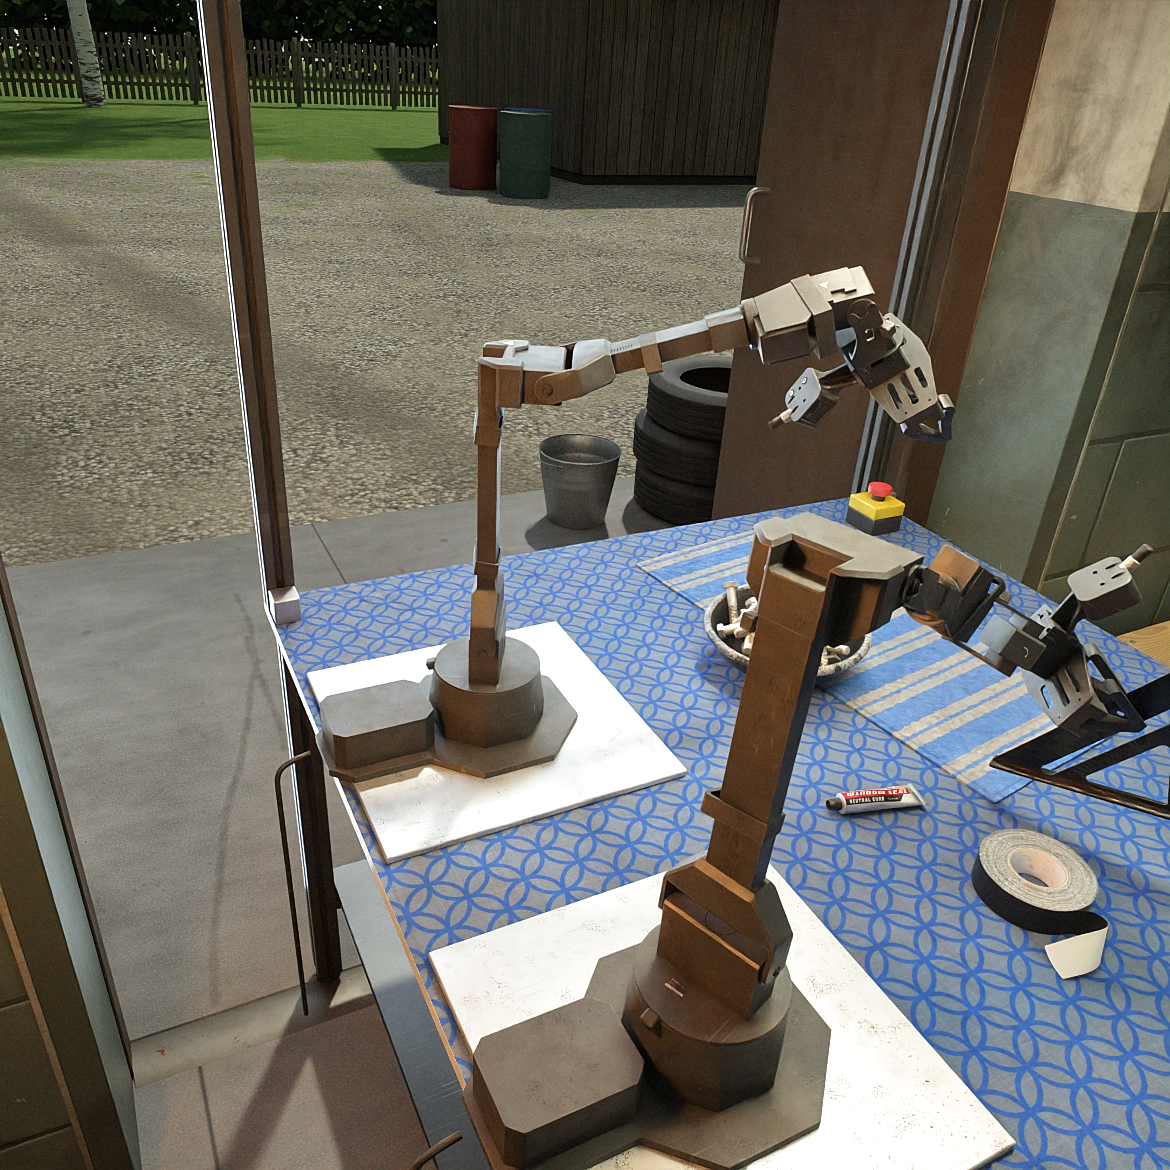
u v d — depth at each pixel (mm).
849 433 2045
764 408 2397
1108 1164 730
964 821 1063
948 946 909
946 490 1763
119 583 2960
